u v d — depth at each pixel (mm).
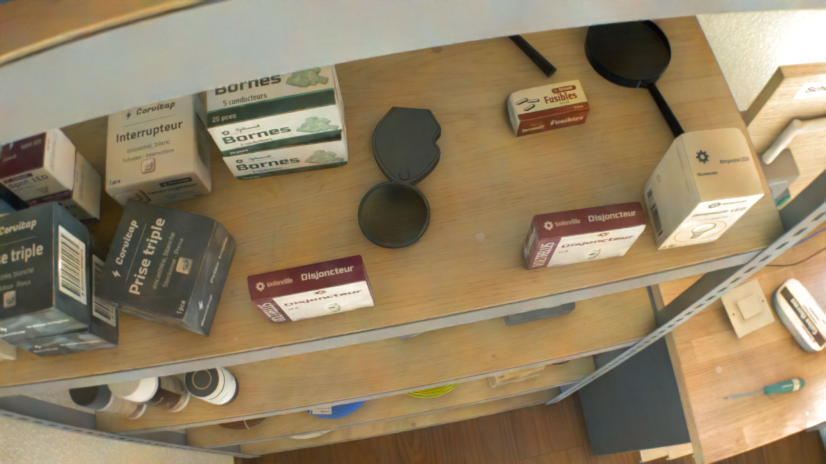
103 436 948
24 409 746
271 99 528
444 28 201
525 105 605
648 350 1230
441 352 981
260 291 498
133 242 532
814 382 1006
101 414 953
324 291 505
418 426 1759
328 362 979
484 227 596
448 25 199
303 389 966
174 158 570
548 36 669
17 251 465
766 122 742
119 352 561
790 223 579
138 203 544
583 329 988
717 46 991
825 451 1768
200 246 529
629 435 1425
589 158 618
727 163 490
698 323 1053
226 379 906
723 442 981
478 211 601
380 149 614
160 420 950
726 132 500
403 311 570
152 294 515
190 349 562
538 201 603
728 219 529
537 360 973
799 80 649
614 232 516
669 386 1143
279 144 568
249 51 192
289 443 1748
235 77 203
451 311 569
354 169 619
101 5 169
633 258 582
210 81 201
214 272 552
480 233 594
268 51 194
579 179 610
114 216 609
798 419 985
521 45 652
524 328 991
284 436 1356
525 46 650
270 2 174
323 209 605
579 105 604
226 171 622
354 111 641
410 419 1766
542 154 620
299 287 499
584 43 664
